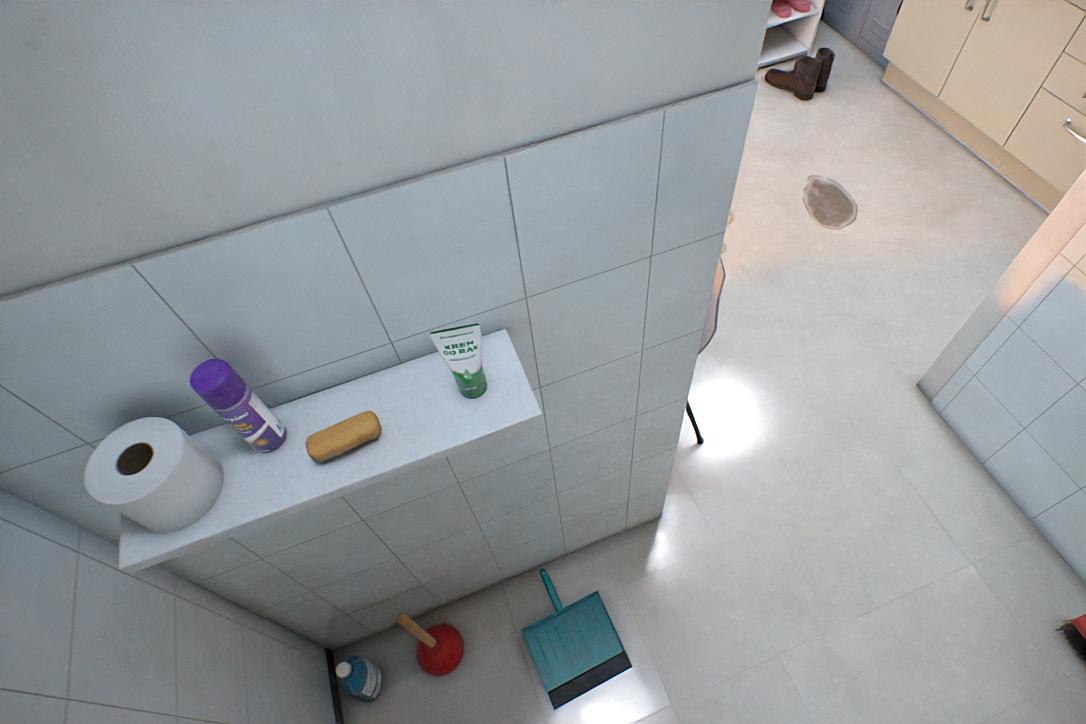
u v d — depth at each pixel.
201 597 1.192
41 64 0.480
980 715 1.625
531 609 1.835
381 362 0.891
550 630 1.796
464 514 1.403
